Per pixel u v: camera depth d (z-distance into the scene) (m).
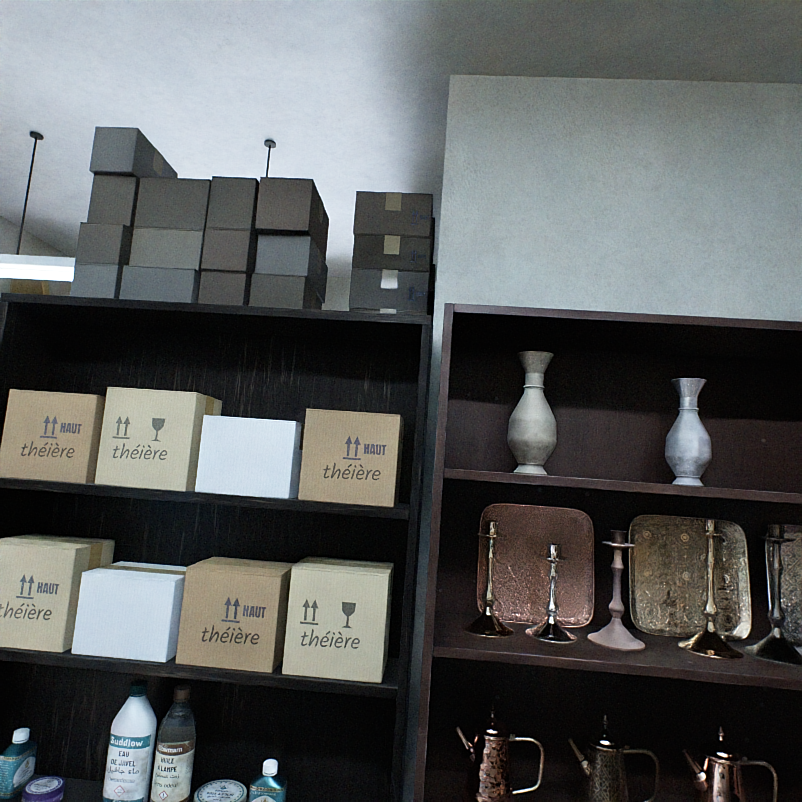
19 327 1.380
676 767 1.355
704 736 1.361
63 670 1.412
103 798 1.251
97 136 1.528
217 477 1.274
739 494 1.153
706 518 1.410
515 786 1.331
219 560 1.360
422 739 1.125
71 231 3.027
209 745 1.370
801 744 1.346
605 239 1.543
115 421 1.304
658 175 1.557
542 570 1.411
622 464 1.452
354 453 1.263
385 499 1.246
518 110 1.605
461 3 1.381
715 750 1.205
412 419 1.442
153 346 1.506
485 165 1.589
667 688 1.379
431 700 1.406
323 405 1.460
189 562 1.428
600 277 1.530
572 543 1.423
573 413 1.475
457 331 1.397
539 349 1.502
